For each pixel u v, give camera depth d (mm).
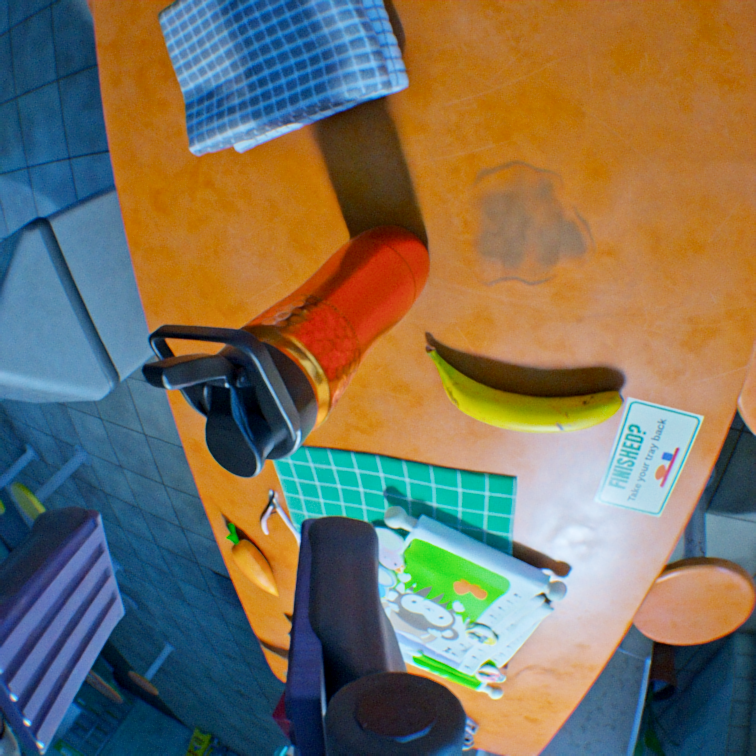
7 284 777
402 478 603
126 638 4780
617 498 499
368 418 575
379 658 60
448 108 364
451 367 489
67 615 75
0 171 1703
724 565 858
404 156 401
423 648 775
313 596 71
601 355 427
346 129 405
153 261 574
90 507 3032
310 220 468
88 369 934
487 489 562
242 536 830
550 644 682
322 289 339
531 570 583
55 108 1418
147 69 432
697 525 1091
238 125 357
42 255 833
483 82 341
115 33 416
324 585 73
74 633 77
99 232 945
